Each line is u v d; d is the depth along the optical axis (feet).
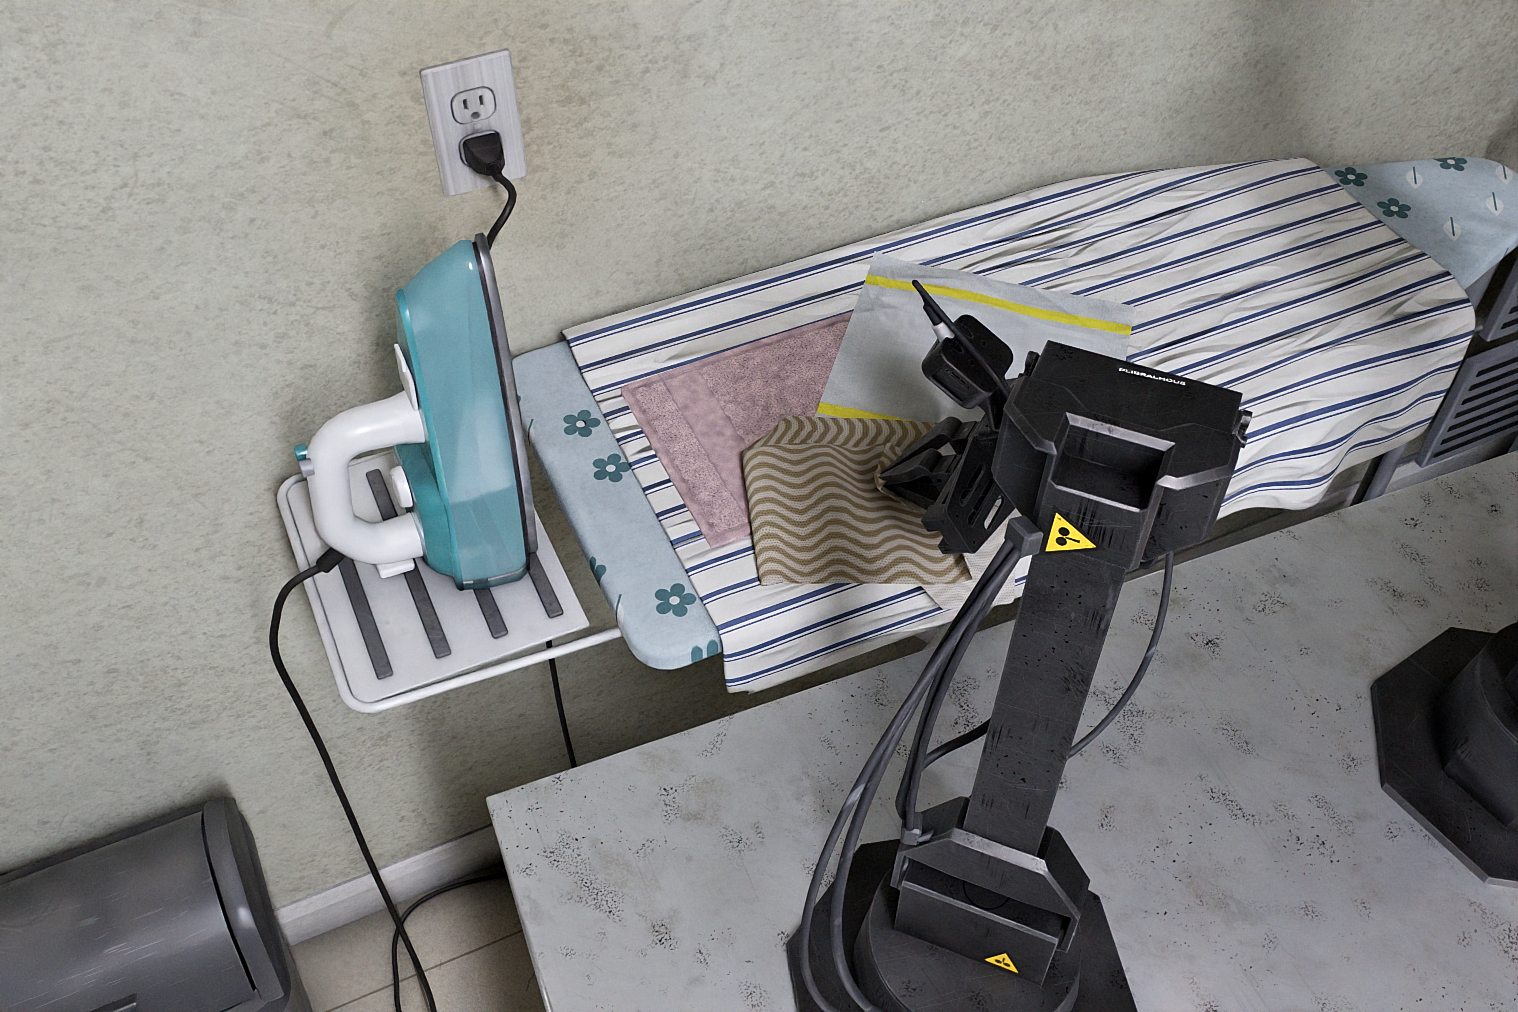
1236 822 3.189
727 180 4.174
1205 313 4.180
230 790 5.174
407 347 3.116
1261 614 3.562
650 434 3.841
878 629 3.647
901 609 3.631
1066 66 4.434
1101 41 4.423
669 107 3.907
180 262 3.600
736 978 2.956
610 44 3.691
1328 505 7.327
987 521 3.641
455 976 5.933
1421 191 4.574
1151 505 1.926
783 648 3.534
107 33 3.132
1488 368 6.190
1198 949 2.998
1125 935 3.017
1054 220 4.450
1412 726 3.317
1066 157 4.723
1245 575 3.642
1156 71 4.620
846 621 3.570
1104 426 1.976
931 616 3.702
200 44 3.237
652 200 4.107
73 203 3.371
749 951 2.994
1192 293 4.237
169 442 3.976
